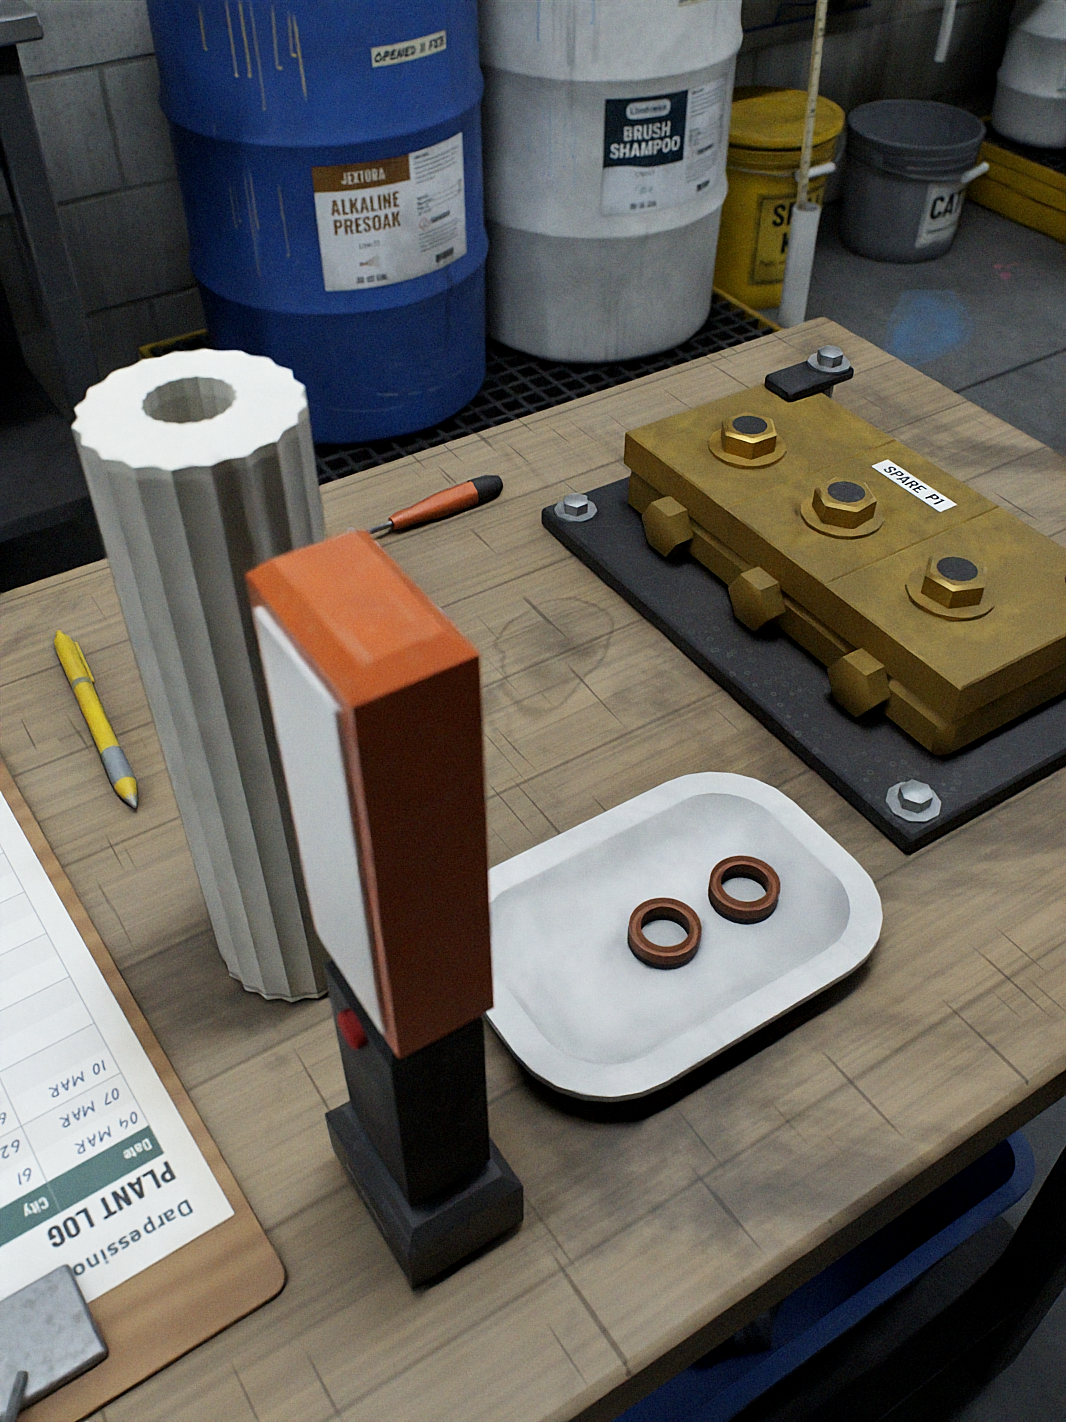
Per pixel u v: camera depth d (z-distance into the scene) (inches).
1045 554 24.92
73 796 23.67
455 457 31.84
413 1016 13.36
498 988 19.73
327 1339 16.75
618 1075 18.65
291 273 75.36
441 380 83.20
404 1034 13.48
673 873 22.16
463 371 84.68
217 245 76.42
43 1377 16.07
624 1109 19.13
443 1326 16.87
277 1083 19.44
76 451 78.45
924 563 24.71
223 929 19.79
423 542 29.30
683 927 21.30
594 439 32.43
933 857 22.62
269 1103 19.20
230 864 18.19
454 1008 13.72
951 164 110.51
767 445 27.11
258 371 14.93
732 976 20.62
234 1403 16.18
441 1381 16.38
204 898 21.97
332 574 11.08
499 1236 17.74
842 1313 35.80
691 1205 18.06
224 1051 19.83
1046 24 114.71
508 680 25.94
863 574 24.46
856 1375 40.93
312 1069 19.61
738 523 25.87
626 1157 18.58
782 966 20.54
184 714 16.32
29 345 91.53
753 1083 19.44
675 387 34.29
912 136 119.01
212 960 21.05
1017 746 23.93
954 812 22.78
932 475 26.89
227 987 20.68
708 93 81.36
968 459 31.78
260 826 17.57
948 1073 19.55
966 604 23.57
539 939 21.11
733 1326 17.91
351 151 70.62
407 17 67.77
